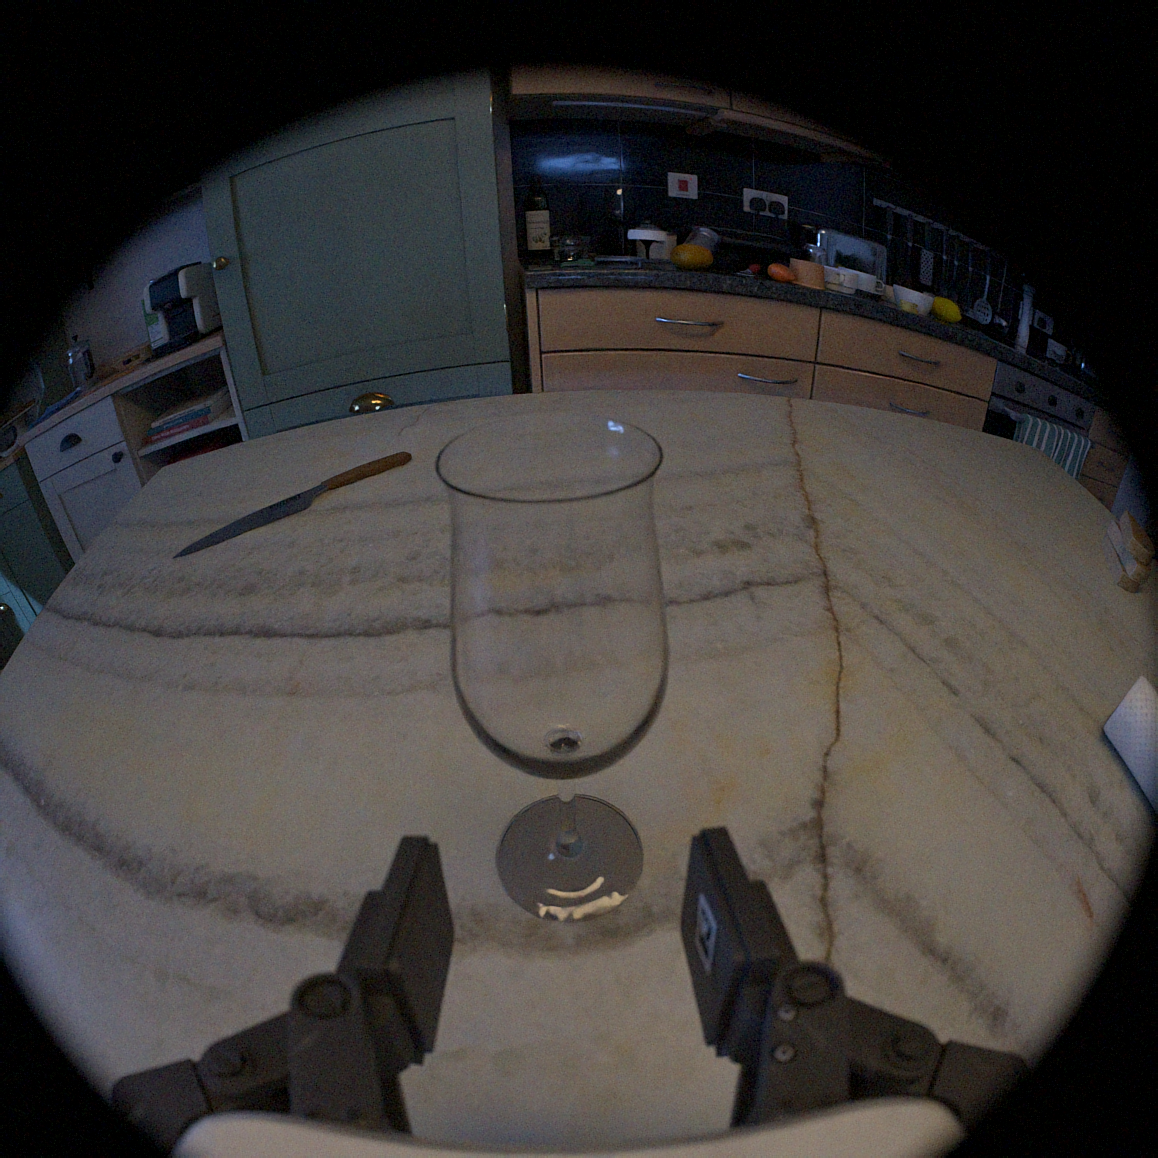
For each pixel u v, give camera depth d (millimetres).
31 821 297
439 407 803
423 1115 195
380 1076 73
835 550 489
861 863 276
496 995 242
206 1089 54
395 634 426
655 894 277
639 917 269
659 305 898
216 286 779
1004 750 316
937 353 921
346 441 736
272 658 416
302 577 492
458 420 750
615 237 1191
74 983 212
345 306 898
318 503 598
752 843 293
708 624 419
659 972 247
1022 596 442
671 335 947
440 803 322
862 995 221
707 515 532
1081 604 435
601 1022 230
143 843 295
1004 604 432
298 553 523
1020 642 394
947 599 437
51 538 1191
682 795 319
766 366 994
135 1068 184
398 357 1001
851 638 403
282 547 535
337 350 971
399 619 439
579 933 264
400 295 902
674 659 395
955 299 1189
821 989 68
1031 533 541
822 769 323
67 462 1026
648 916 269
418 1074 211
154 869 282
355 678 395
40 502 1105
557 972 250
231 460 758
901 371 972
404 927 86
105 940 240
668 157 980
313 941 259
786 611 427
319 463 687
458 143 648
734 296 877
